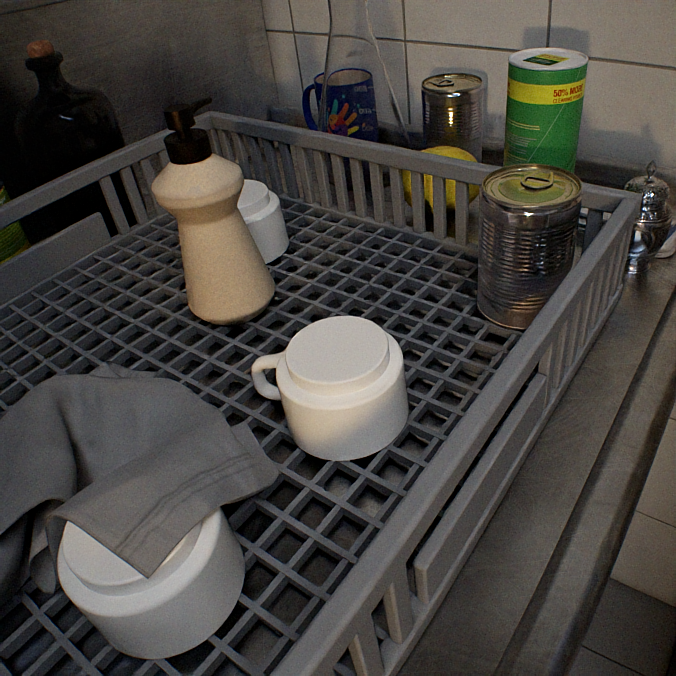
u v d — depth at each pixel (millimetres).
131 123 730
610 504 317
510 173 439
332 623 198
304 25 832
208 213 419
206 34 784
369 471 356
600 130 684
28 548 310
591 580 284
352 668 276
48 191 526
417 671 274
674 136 642
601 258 380
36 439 328
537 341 311
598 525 307
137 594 248
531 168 444
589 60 647
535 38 666
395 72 793
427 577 270
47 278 553
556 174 433
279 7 837
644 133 658
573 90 467
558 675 250
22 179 631
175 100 776
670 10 572
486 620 292
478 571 313
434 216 557
